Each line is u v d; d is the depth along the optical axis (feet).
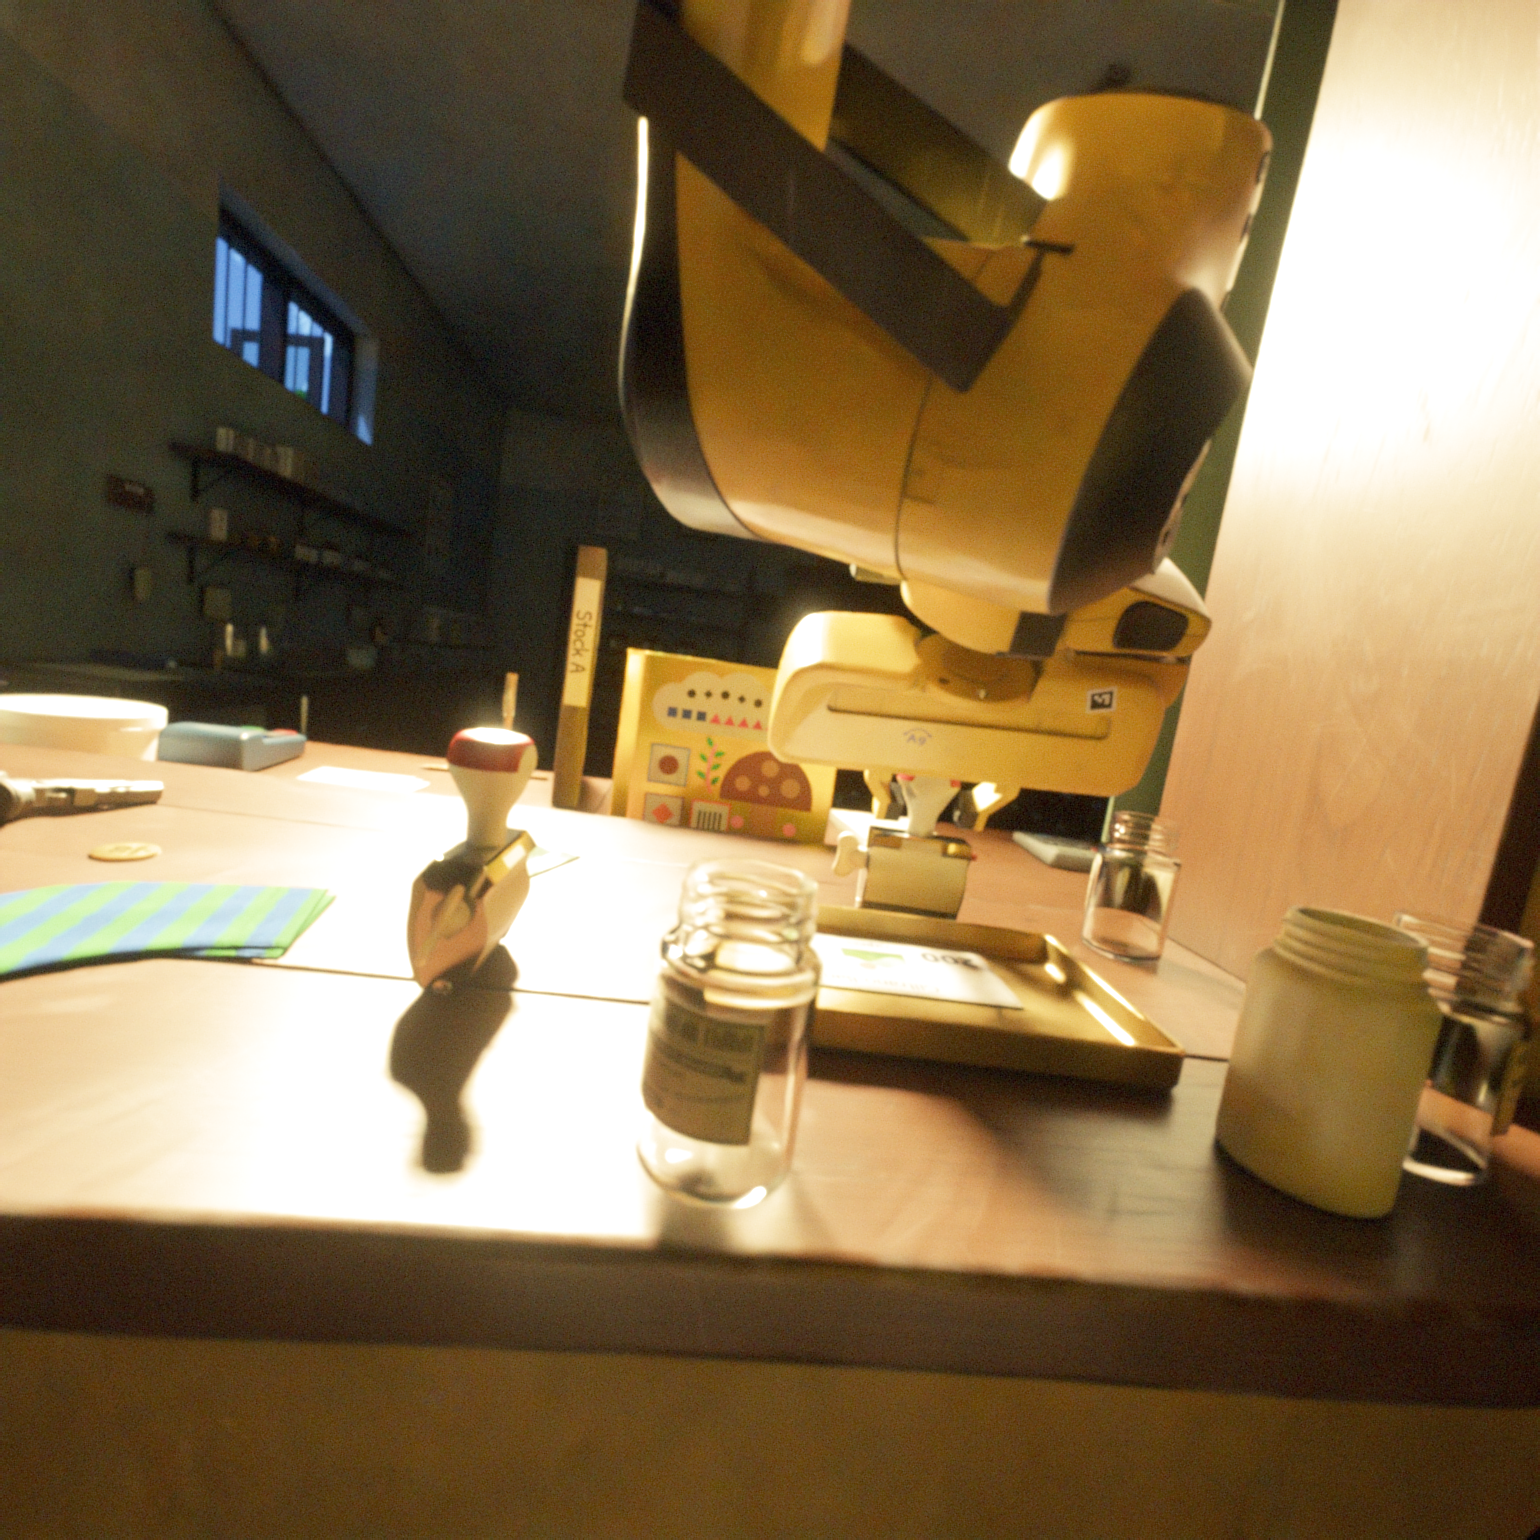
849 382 0.646
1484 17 1.191
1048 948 1.319
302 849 1.393
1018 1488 1.140
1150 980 1.345
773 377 0.674
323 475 10.733
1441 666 1.125
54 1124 0.622
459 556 17.161
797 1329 0.592
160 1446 1.020
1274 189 1.811
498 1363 1.044
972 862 2.109
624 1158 0.675
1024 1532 1.152
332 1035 0.802
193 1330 0.551
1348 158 1.440
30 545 6.290
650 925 1.264
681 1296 0.580
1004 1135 0.797
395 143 9.297
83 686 5.231
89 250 6.512
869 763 1.306
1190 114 0.676
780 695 1.219
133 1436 1.015
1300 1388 0.636
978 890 1.809
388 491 12.944
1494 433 1.099
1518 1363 0.651
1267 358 1.571
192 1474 1.029
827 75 0.650
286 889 1.151
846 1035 0.911
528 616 19.901
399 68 8.048
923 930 1.329
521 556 19.683
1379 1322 0.636
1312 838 1.303
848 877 1.758
